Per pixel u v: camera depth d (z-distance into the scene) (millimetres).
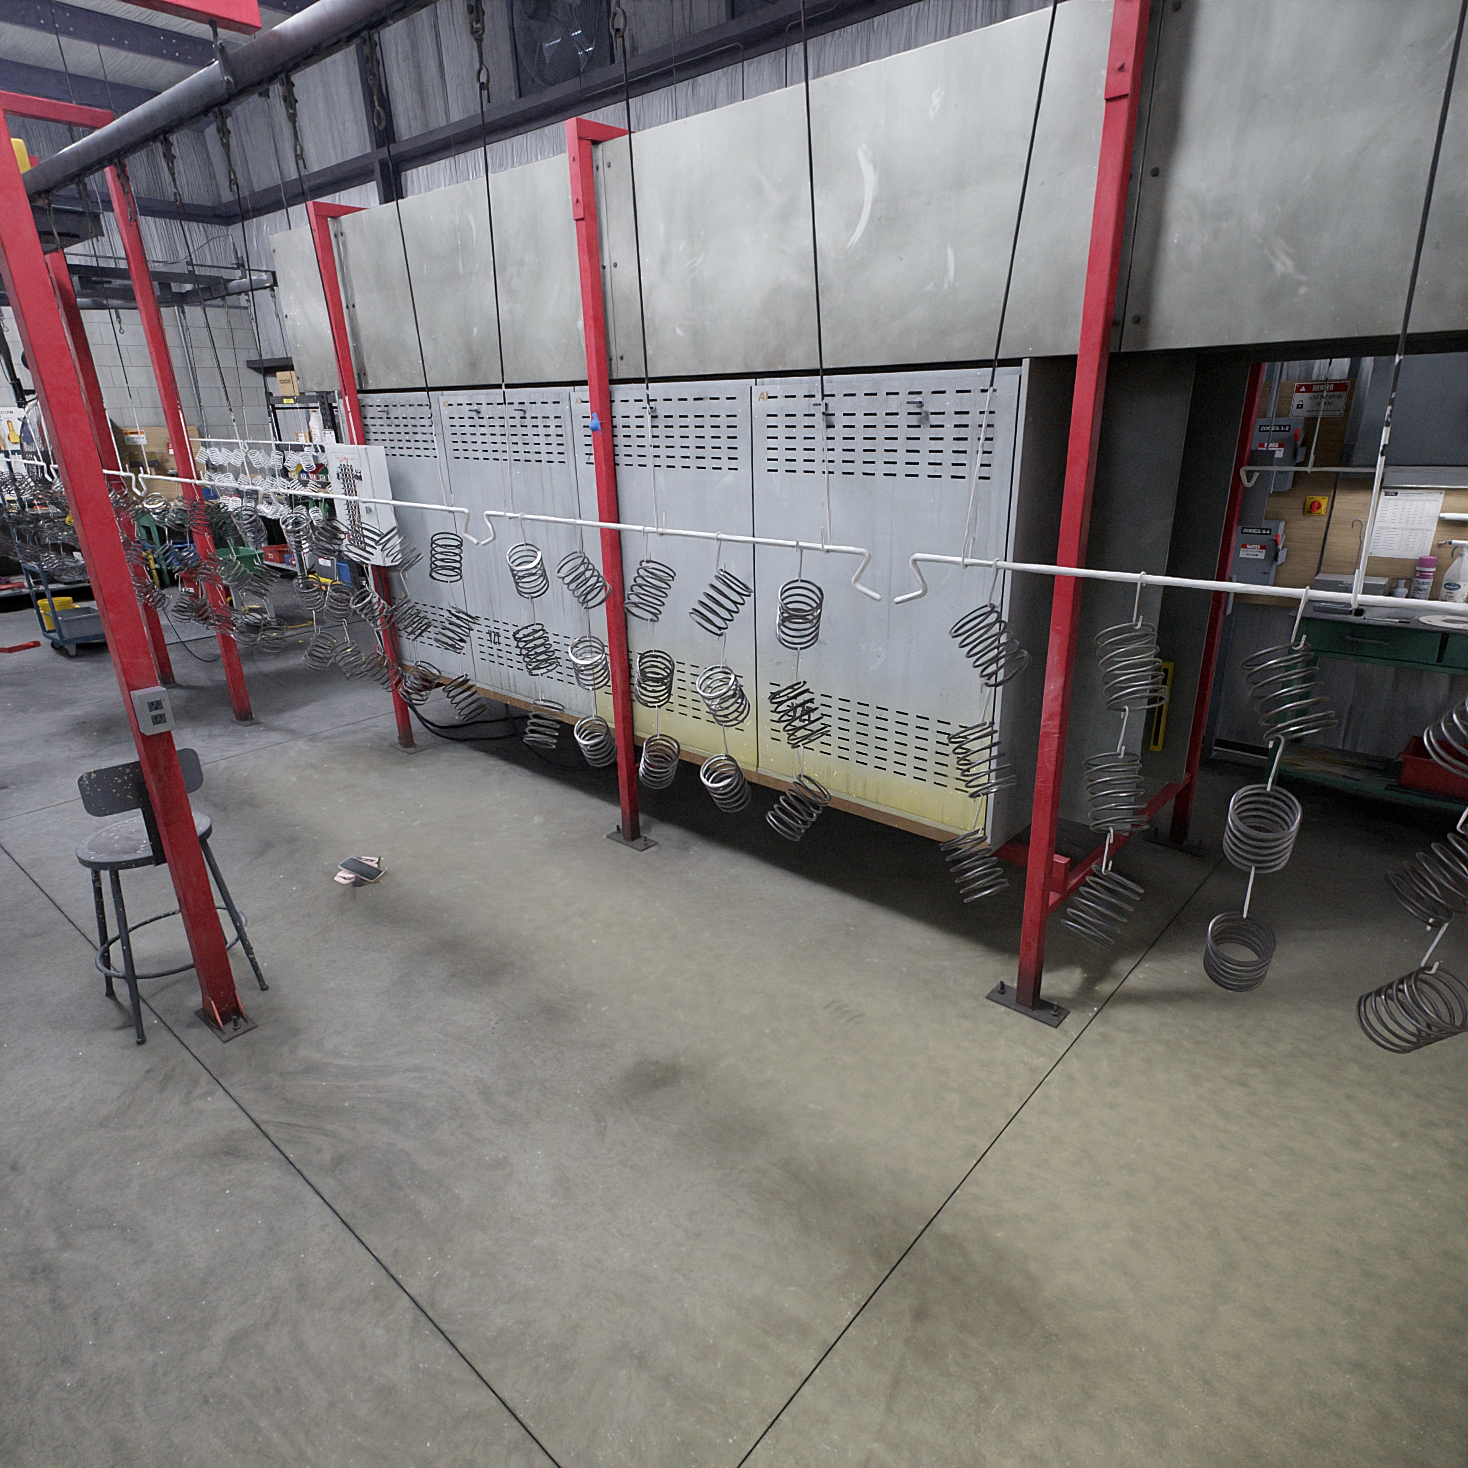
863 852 3888
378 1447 1743
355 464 4472
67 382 2283
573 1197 2254
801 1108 2509
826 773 3241
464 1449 1733
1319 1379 1819
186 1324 1987
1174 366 2533
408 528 4645
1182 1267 2043
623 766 3900
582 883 3704
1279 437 4067
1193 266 2115
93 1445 1771
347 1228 2194
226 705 6064
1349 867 3673
